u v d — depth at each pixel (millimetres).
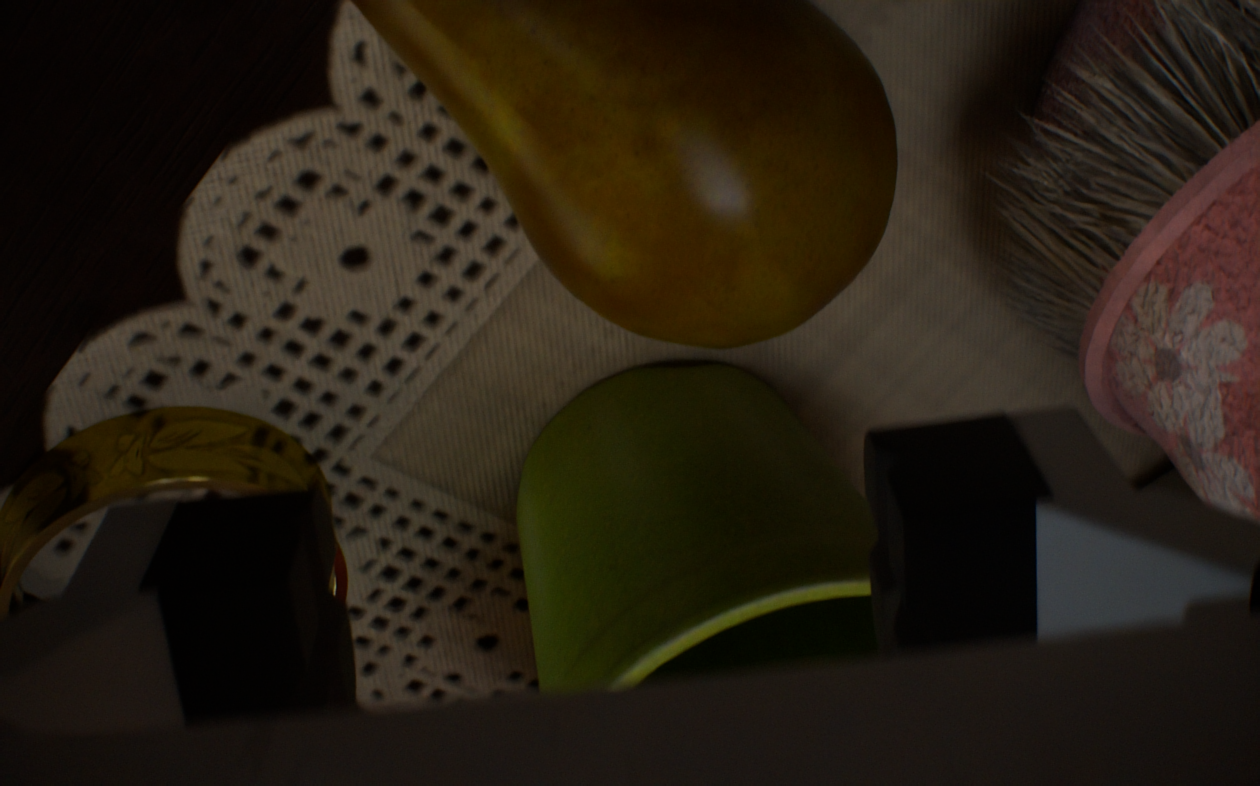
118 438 338
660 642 293
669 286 283
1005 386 399
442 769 73
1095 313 301
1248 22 277
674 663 389
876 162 289
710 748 73
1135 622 107
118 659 109
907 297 376
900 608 122
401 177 328
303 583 117
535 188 282
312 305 339
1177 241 281
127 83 304
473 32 268
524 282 349
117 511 124
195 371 342
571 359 363
